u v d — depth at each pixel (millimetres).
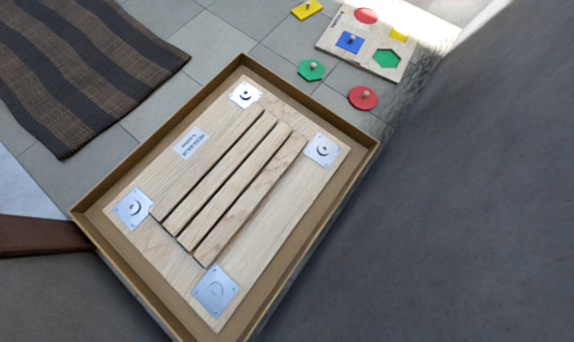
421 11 652
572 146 135
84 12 644
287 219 425
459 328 121
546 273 105
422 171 274
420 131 372
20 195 464
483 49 377
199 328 379
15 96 540
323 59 590
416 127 402
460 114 289
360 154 490
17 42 606
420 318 145
